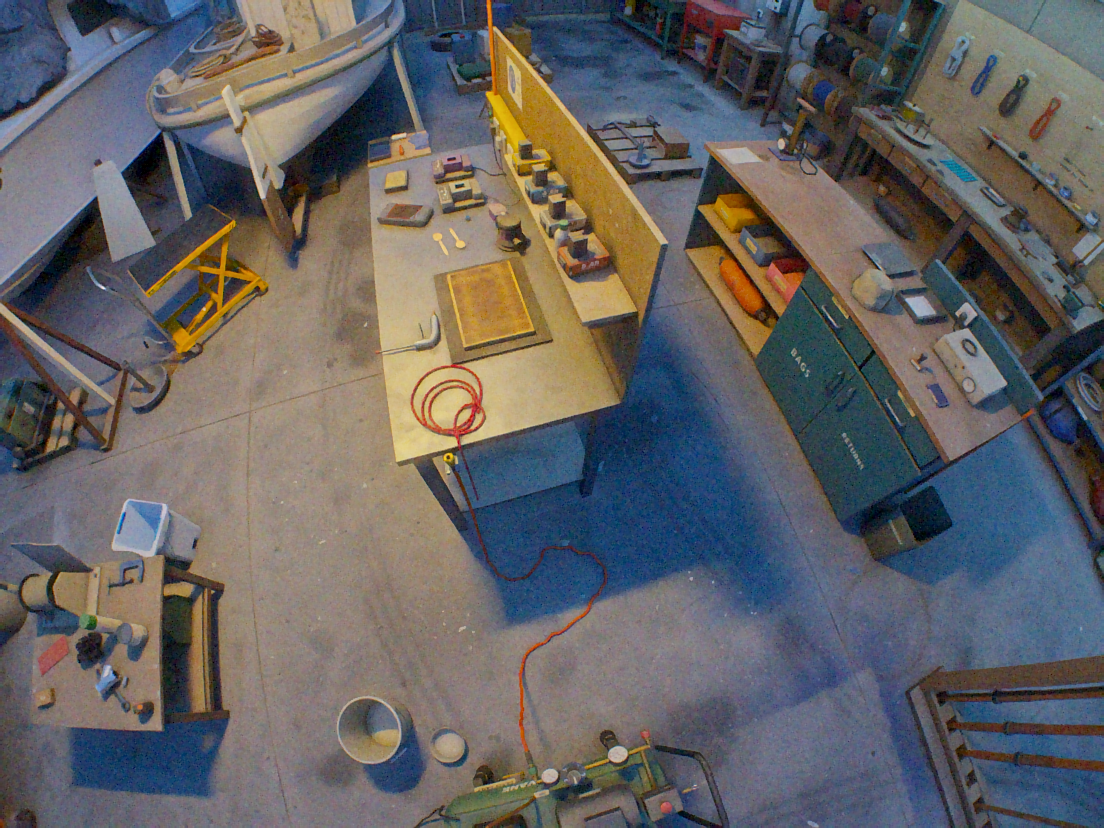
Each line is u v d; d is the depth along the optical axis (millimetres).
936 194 2454
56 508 2033
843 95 3155
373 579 1987
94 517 2031
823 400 2000
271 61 1994
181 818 1340
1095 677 826
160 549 1716
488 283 1608
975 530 2083
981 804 1280
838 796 1489
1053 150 1865
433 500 2183
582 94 4385
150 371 2470
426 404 1398
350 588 1960
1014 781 1380
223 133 2191
